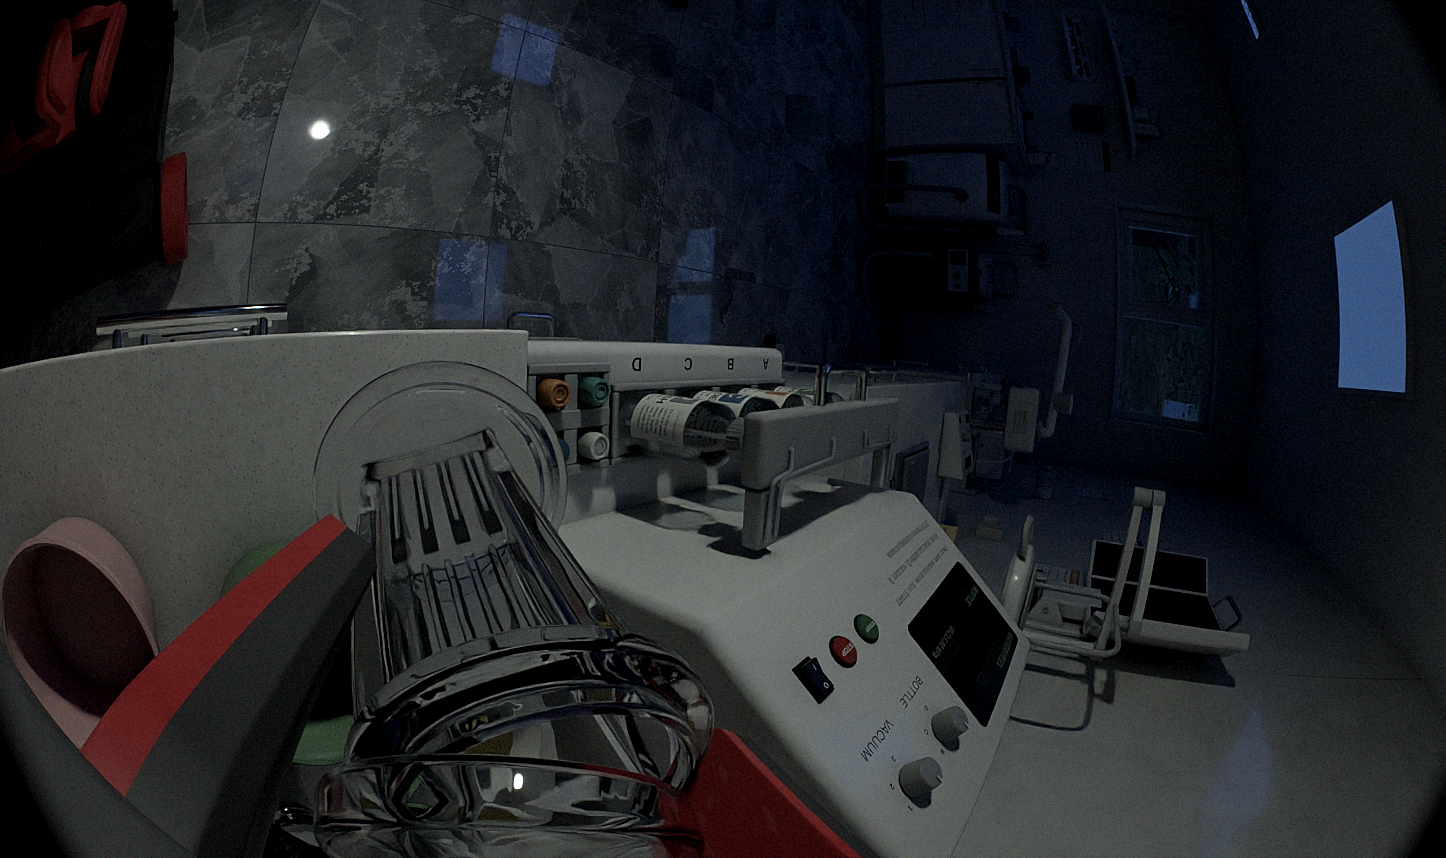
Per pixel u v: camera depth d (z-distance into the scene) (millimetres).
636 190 1517
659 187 1591
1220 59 1666
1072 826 431
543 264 1305
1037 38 2455
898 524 595
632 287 1575
